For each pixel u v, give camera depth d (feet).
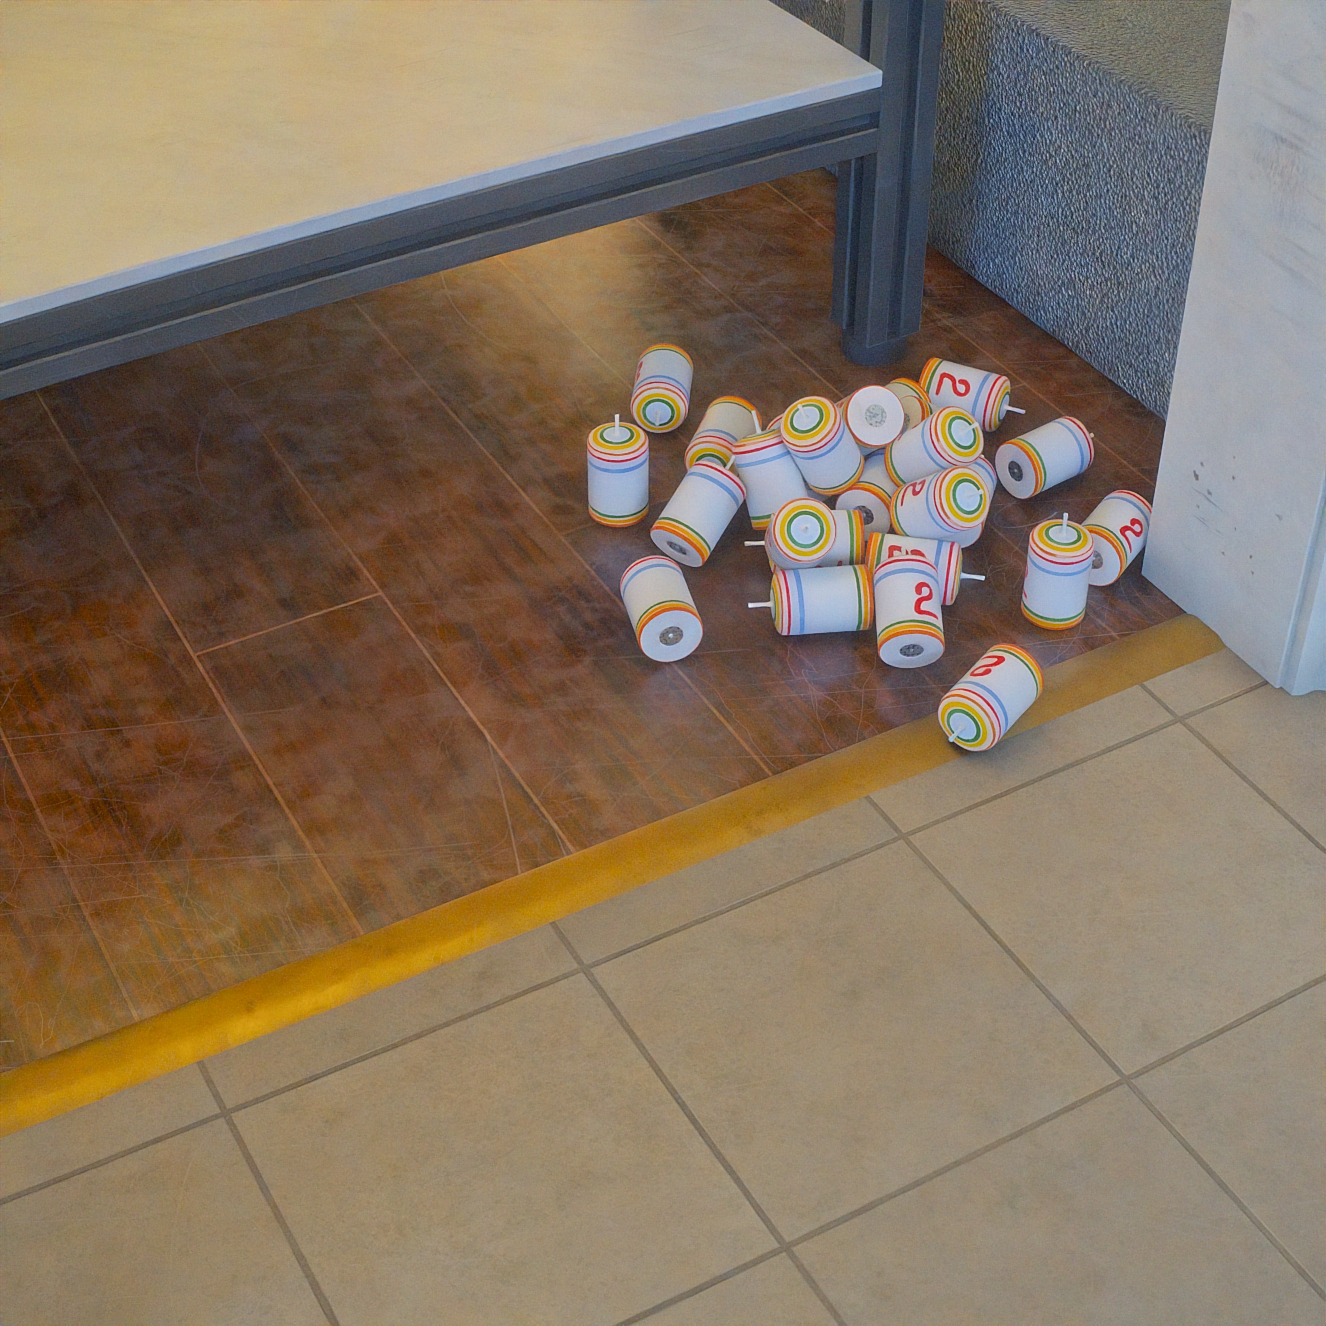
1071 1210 3.257
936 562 4.341
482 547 4.582
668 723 4.141
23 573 4.518
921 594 4.209
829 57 4.681
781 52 4.702
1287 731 4.117
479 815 3.944
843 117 4.645
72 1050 3.496
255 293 4.155
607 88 4.554
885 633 4.191
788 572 4.296
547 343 5.227
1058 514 4.673
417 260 4.288
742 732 4.121
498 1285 3.157
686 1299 3.139
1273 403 3.952
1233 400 4.053
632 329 5.277
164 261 3.991
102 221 4.107
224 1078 3.462
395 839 3.895
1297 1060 3.481
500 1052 3.509
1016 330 5.277
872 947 3.688
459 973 3.643
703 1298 3.140
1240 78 3.743
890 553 4.357
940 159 5.428
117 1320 3.100
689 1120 3.399
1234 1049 3.502
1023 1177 3.307
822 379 5.098
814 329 5.277
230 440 4.906
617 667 4.272
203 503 4.713
